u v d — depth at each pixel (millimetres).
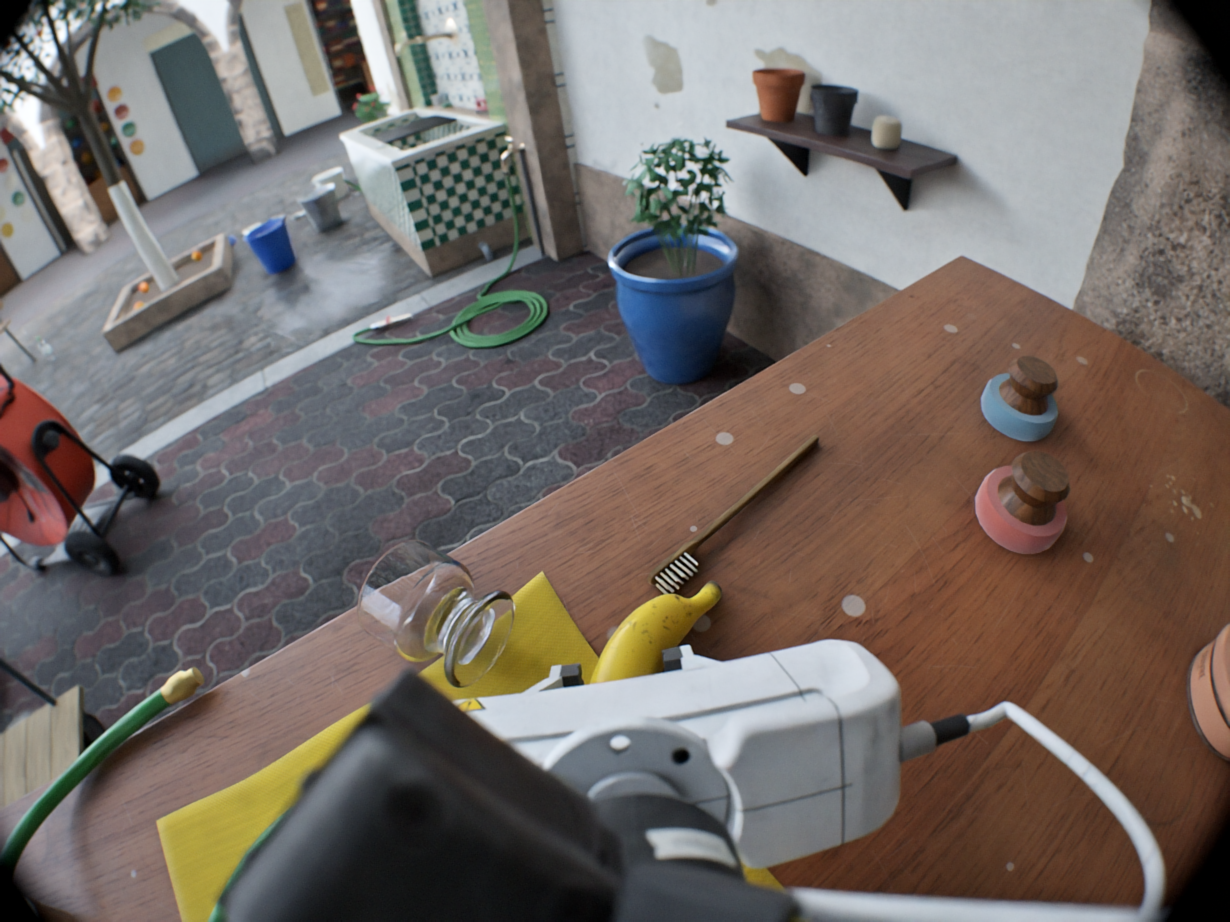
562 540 353
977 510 316
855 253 1259
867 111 1012
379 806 54
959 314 476
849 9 893
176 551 1463
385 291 2489
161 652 1203
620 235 2149
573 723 182
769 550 327
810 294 1437
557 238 2340
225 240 3373
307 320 2415
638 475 384
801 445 384
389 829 53
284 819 59
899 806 213
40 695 909
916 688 252
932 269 1089
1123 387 378
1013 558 293
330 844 51
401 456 1627
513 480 1497
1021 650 252
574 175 2201
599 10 1526
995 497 304
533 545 353
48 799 215
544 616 314
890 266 1187
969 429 372
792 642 283
